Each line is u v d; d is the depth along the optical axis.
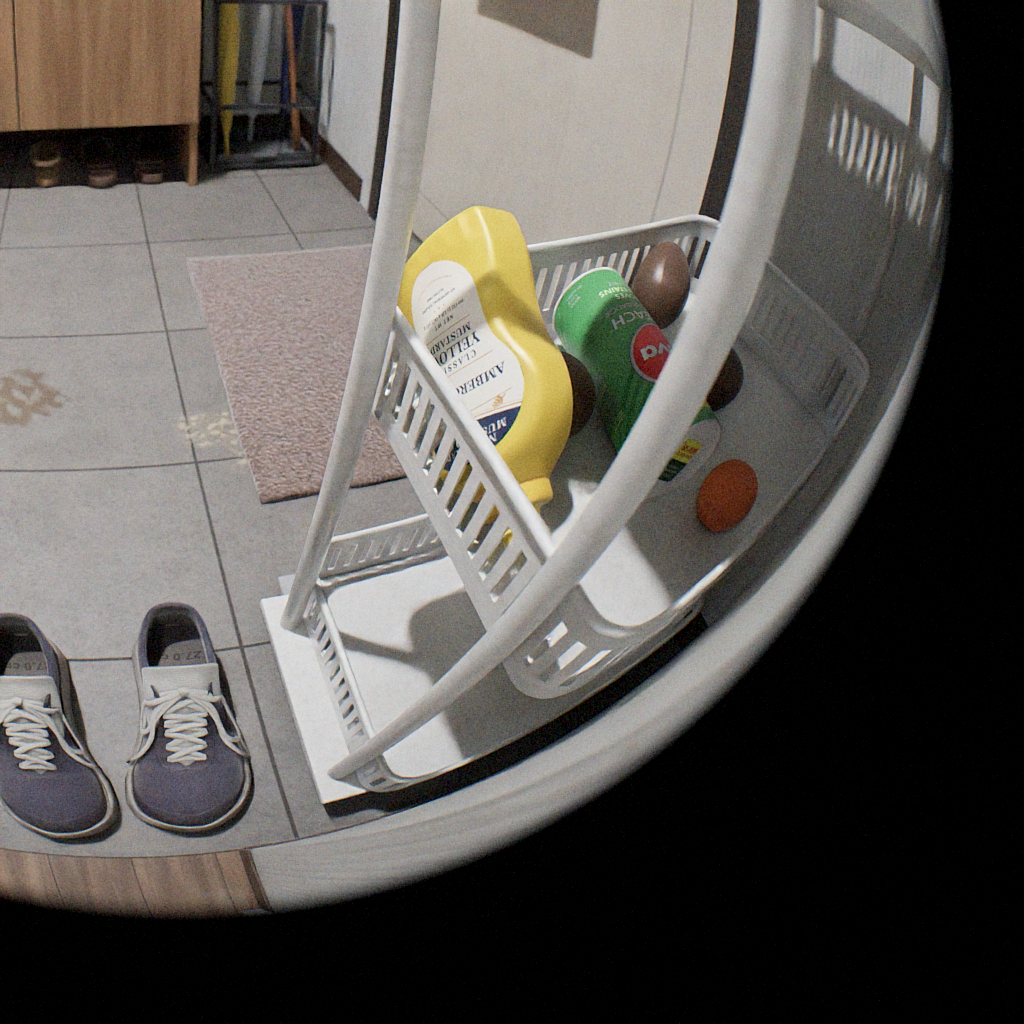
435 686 0.206
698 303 0.118
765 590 0.055
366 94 1.470
